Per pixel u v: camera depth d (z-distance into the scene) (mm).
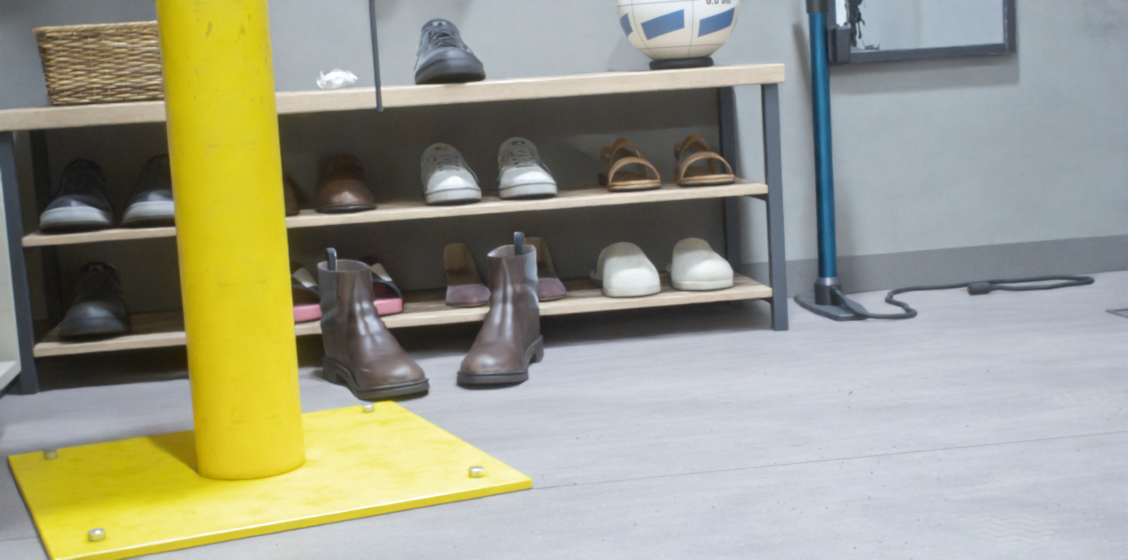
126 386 2632
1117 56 3190
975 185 3177
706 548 1594
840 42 2893
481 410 2290
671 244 3098
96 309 2637
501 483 1838
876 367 2428
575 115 3041
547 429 2148
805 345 2640
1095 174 3212
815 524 1653
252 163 1892
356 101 2622
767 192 2758
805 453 1942
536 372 2546
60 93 2619
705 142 2896
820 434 2032
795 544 1590
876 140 3136
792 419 2123
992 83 3158
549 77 2736
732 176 2798
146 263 2954
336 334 2532
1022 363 2394
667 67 2820
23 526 1823
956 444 1943
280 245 1932
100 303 2684
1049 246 3210
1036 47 3163
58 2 2878
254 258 1901
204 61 1862
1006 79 3161
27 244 2584
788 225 3129
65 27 2597
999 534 1584
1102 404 2104
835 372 2409
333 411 2282
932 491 1748
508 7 2999
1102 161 3211
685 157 3083
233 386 1909
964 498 1714
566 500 1798
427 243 3027
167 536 1703
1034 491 1725
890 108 3132
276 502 1813
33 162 2865
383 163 2998
